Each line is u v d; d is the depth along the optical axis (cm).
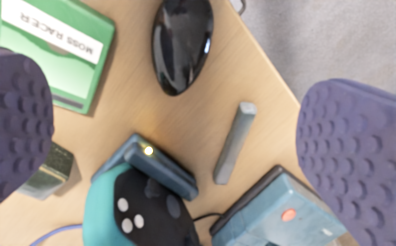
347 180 5.4
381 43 104.2
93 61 20.6
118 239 20.9
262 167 37.4
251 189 38.6
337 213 5.7
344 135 5.5
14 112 5.3
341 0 88.7
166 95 25.9
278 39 91.1
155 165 27.3
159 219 26.3
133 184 25.6
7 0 17.4
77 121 25.2
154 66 22.1
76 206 32.3
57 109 24.0
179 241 27.3
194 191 31.9
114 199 22.3
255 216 36.3
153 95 25.5
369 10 94.0
